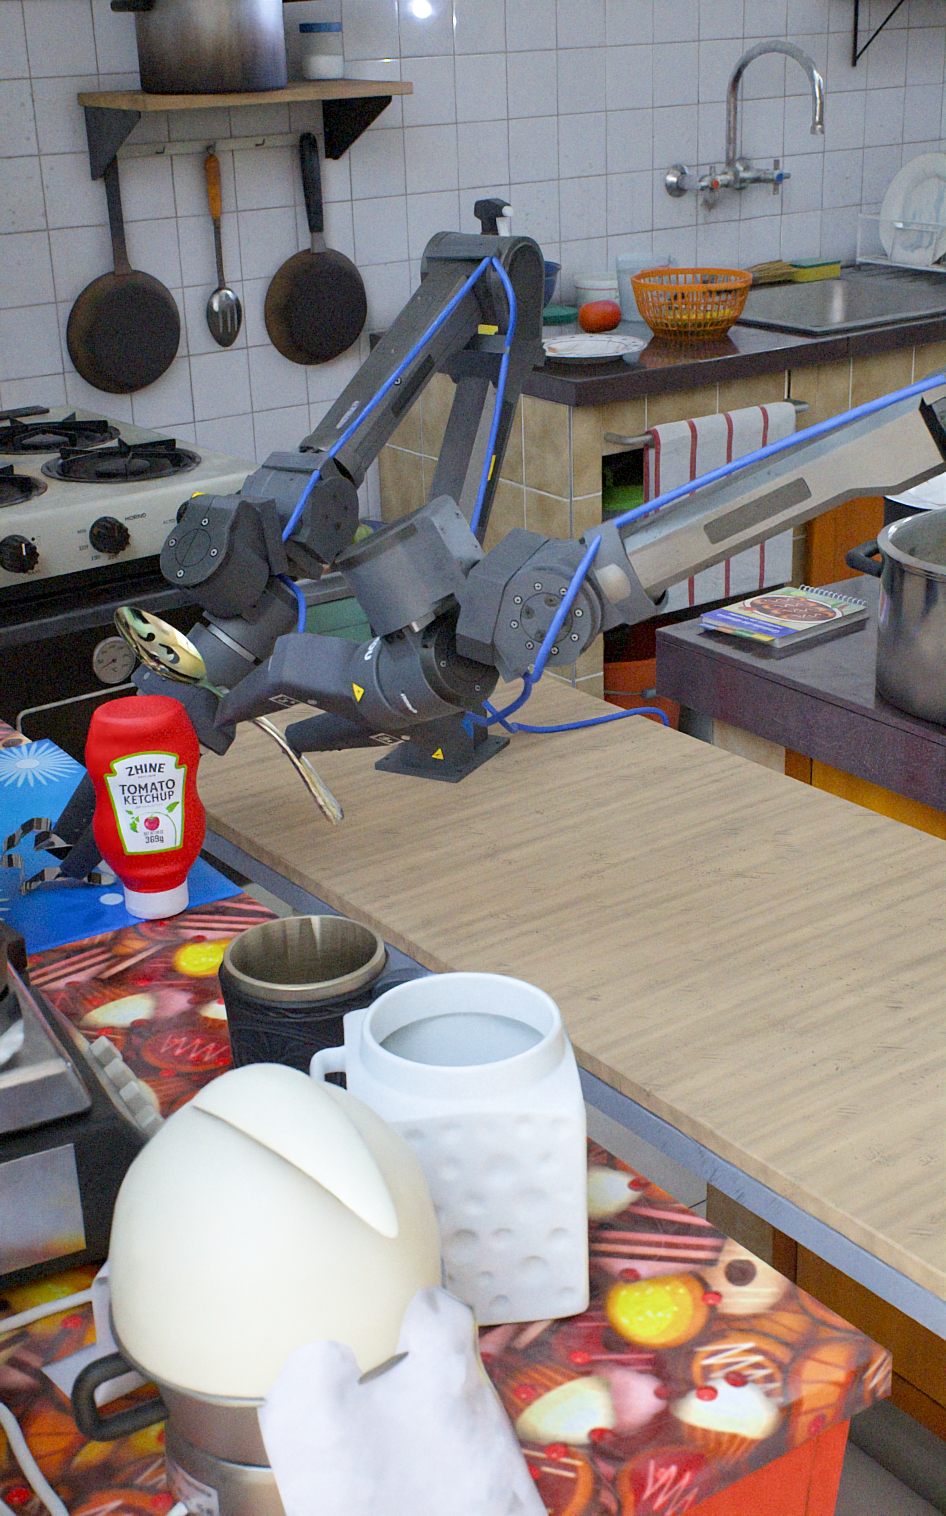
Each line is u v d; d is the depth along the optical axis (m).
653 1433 0.896
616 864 1.469
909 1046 1.212
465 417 1.612
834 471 1.049
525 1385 0.928
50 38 2.975
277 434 3.393
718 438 3.130
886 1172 1.087
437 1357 0.811
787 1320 0.968
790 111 3.850
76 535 2.467
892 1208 1.056
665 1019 1.251
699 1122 1.141
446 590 1.130
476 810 1.572
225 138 3.178
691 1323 0.967
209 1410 0.805
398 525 1.130
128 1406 0.923
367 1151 0.781
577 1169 0.941
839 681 1.765
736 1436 0.894
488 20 3.402
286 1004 1.086
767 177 3.727
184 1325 0.778
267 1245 0.771
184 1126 0.811
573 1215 0.950
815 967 1.310
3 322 3.057
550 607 1.105
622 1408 0.912
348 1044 0.985
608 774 1.635
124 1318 0.804
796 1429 0.917
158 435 2.826
